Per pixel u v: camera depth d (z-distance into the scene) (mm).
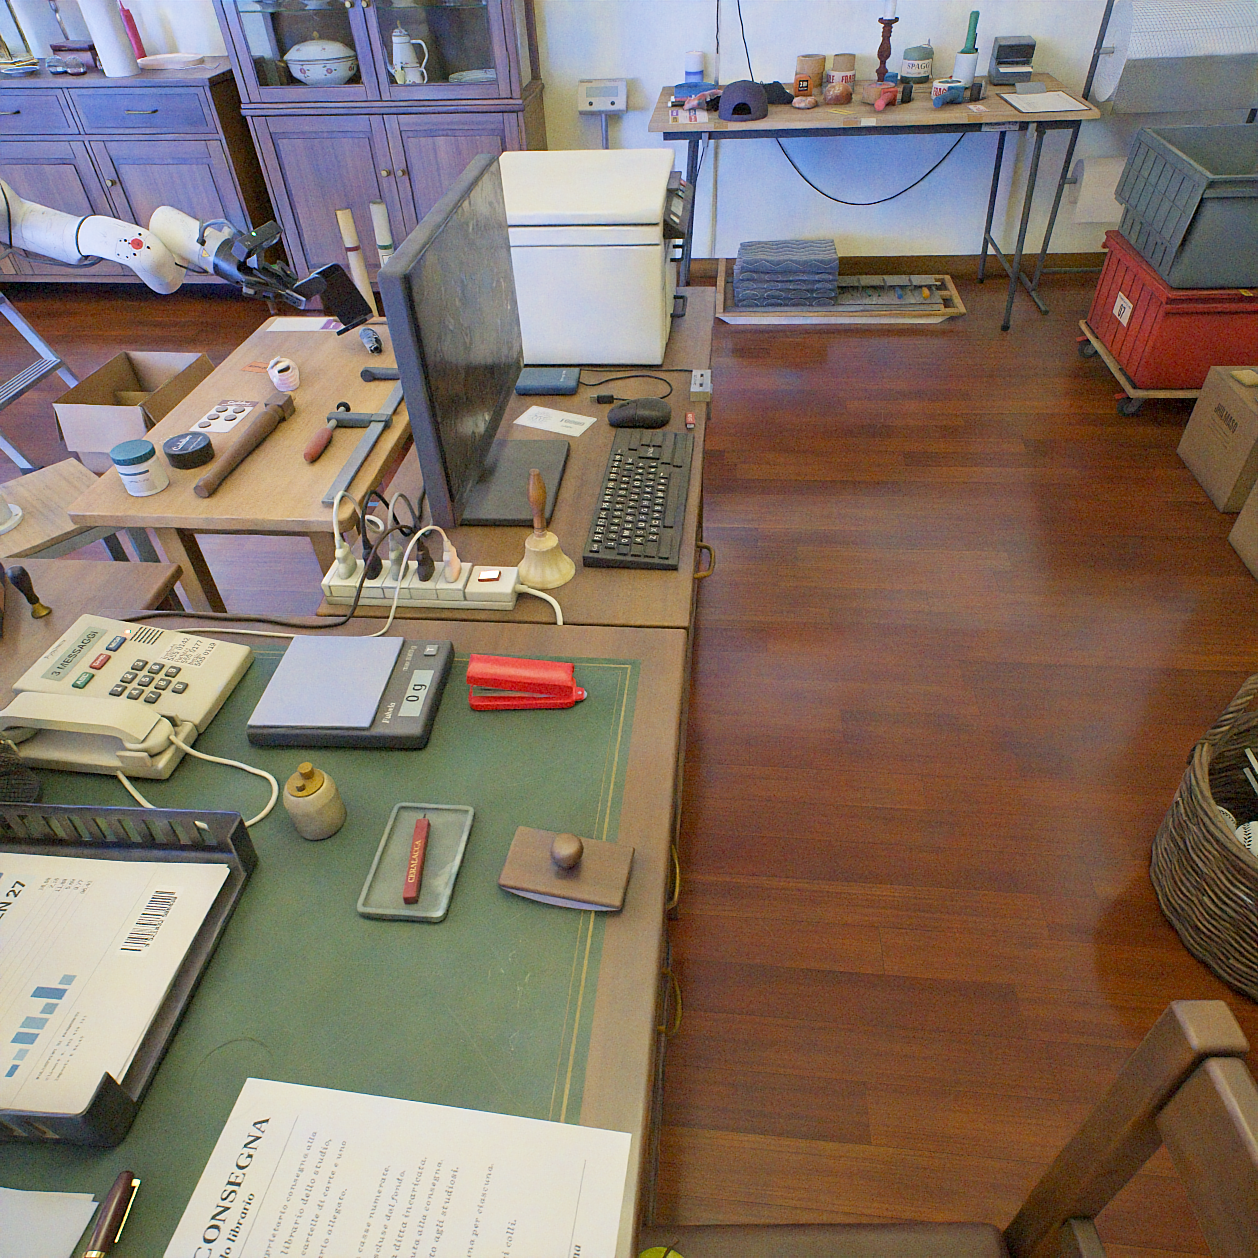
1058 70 3472
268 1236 600
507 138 3426
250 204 3649
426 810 856
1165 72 3105
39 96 3431
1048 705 1973
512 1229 597
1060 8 3349
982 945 1548
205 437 1493
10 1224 612
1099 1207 717
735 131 3111
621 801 864
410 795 880
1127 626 2161
